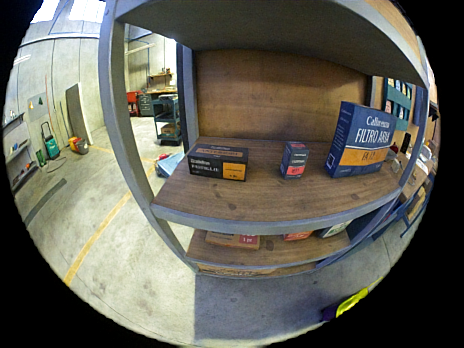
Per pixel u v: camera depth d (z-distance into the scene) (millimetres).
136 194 230
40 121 1128
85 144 1978
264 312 234
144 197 231
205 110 560
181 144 2576
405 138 295
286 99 489
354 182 250
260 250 419
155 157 2112
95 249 490
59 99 1775
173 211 236
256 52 444
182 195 280
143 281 423
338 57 294
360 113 215
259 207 247
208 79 511
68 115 2200
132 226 902
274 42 317
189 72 468
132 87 4924
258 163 398
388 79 291
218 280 549
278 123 529
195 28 232
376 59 150
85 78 2645
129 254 617
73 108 2068
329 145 475
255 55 449
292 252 375
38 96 940
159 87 4751
